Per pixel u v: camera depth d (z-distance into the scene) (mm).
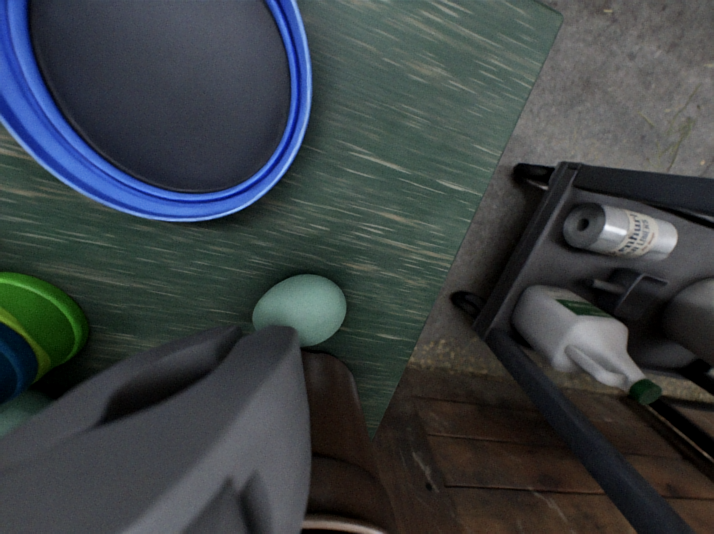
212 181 221
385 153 231
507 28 208
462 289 957
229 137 209
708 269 810
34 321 217
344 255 262
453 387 1034
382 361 319
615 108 784
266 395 98
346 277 271
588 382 1232
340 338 299
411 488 642
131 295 251
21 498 66
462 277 938
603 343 587
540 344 674
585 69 734
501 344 699
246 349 125
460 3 198
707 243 772
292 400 120
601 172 555
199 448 76
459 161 242
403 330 305
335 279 271
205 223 235
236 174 221
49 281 237
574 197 666
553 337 642
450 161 241
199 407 89
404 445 735
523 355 662
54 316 230
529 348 794
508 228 888
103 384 103
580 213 654
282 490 109
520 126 770
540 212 673
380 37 200
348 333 298
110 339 265
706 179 406
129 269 242
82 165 194
